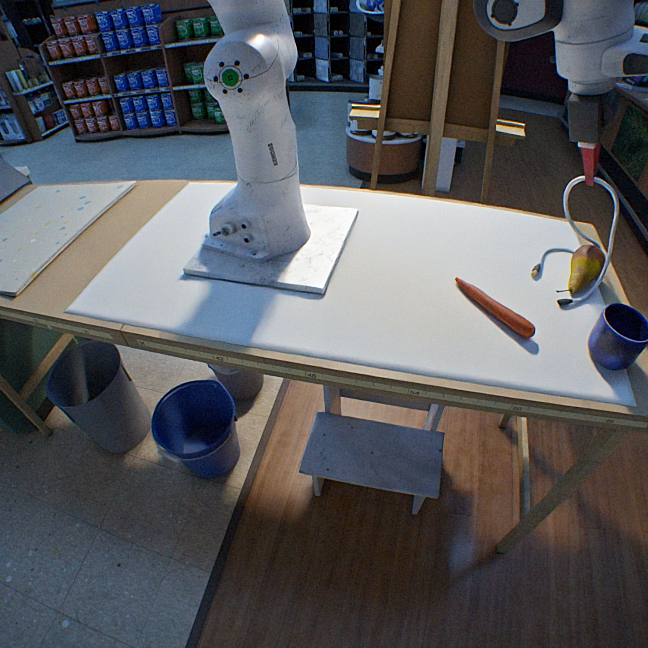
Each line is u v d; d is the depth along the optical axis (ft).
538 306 2.144
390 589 3.521
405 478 3.524
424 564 3.681
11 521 3.811
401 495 4.219
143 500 4.140
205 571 3.628
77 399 4.413
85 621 3.165
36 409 4.592
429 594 3.465
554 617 3.188
